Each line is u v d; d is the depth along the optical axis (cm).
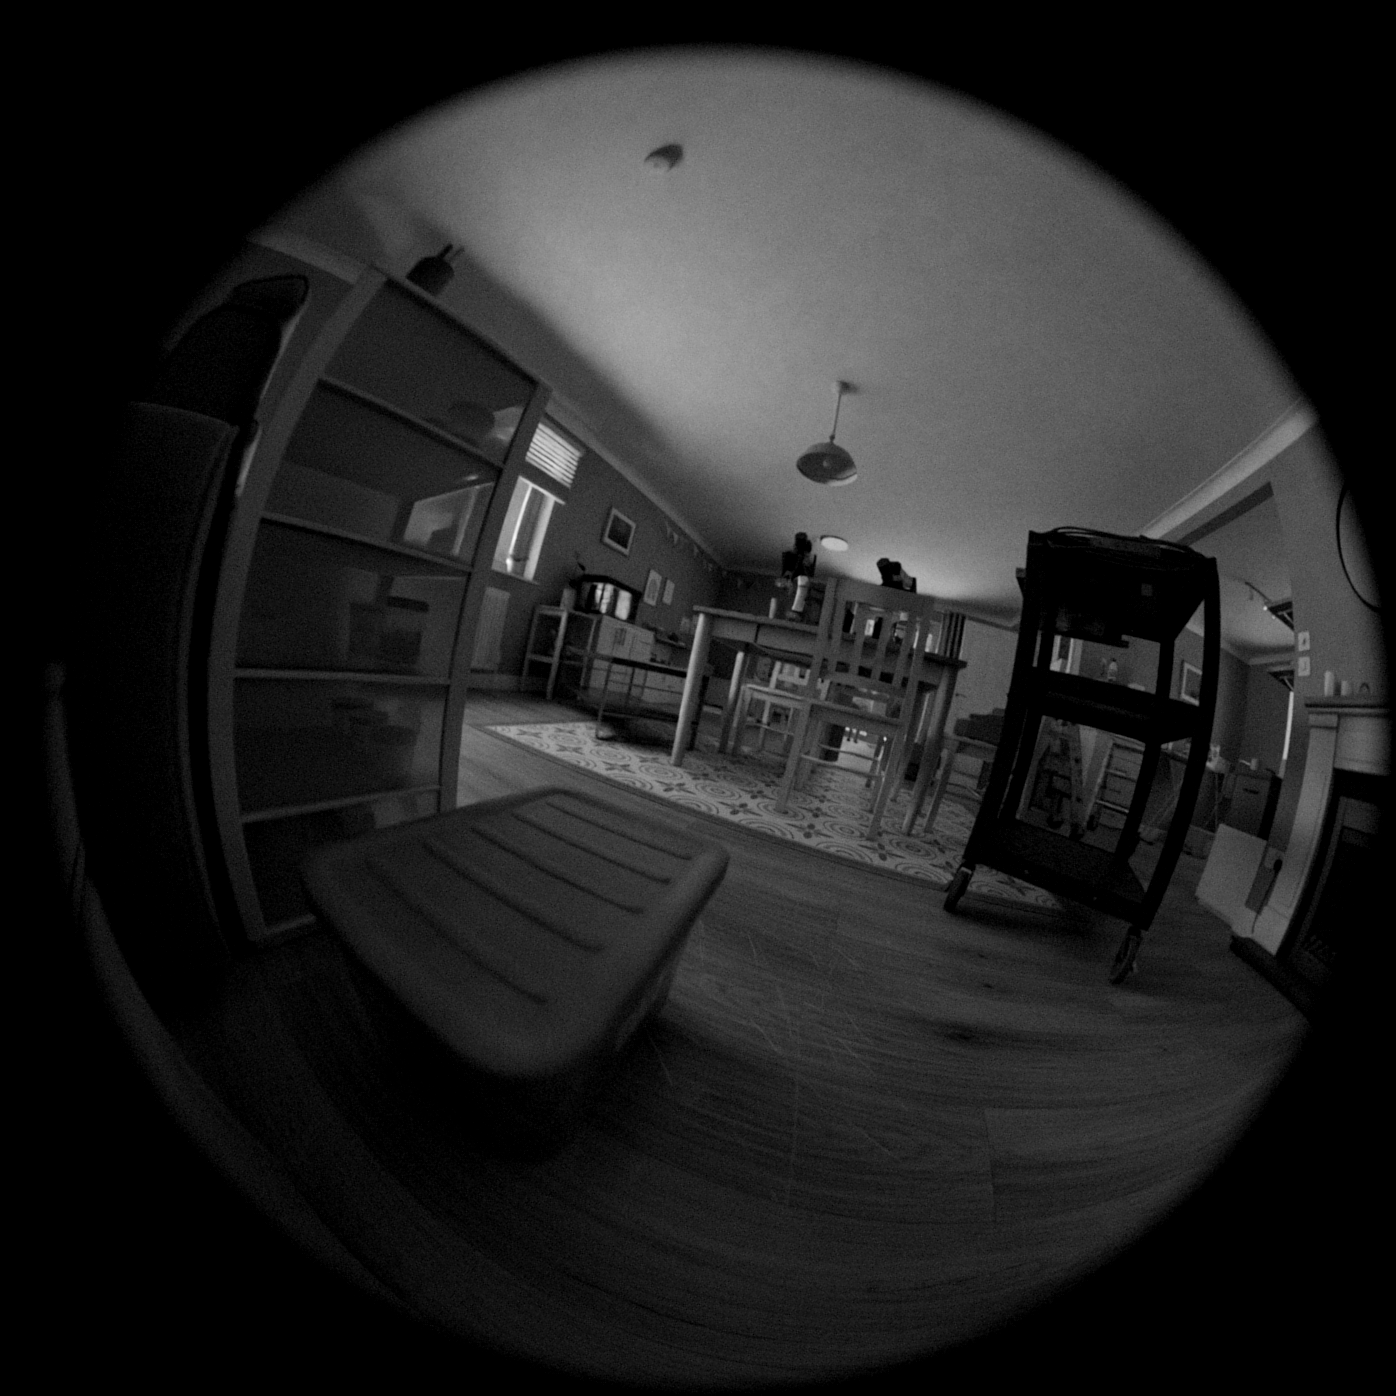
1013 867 79.4
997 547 310.8
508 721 195.9
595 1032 17.5
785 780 150.8
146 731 9.5
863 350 146.4
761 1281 10.0
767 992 53.6
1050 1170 14.6
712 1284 9.7
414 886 24.5
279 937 27.4
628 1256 11.9
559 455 287.2
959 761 473.0
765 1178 22.4
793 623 161.9
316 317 61.6
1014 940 73.8
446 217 51.6
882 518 345.1
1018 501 225.8
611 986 21.6
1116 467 131.8
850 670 142.3
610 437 297.3
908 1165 22.4
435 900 24.1
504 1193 15.0
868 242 75.7
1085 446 134.3
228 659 20.8
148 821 9.2
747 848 110.8
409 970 16.5
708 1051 40.1
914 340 126.1
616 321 152.9
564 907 29.1
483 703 225.7
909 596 130.0
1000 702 450.8
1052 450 155.2
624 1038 29.9
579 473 305.4
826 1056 41.0
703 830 117.4
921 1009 51.0
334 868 21.6
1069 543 71.6
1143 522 157.2
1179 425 68.4
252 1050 12.1
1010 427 157.0
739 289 121.9
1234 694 190.4
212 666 19.0
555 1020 17.8
